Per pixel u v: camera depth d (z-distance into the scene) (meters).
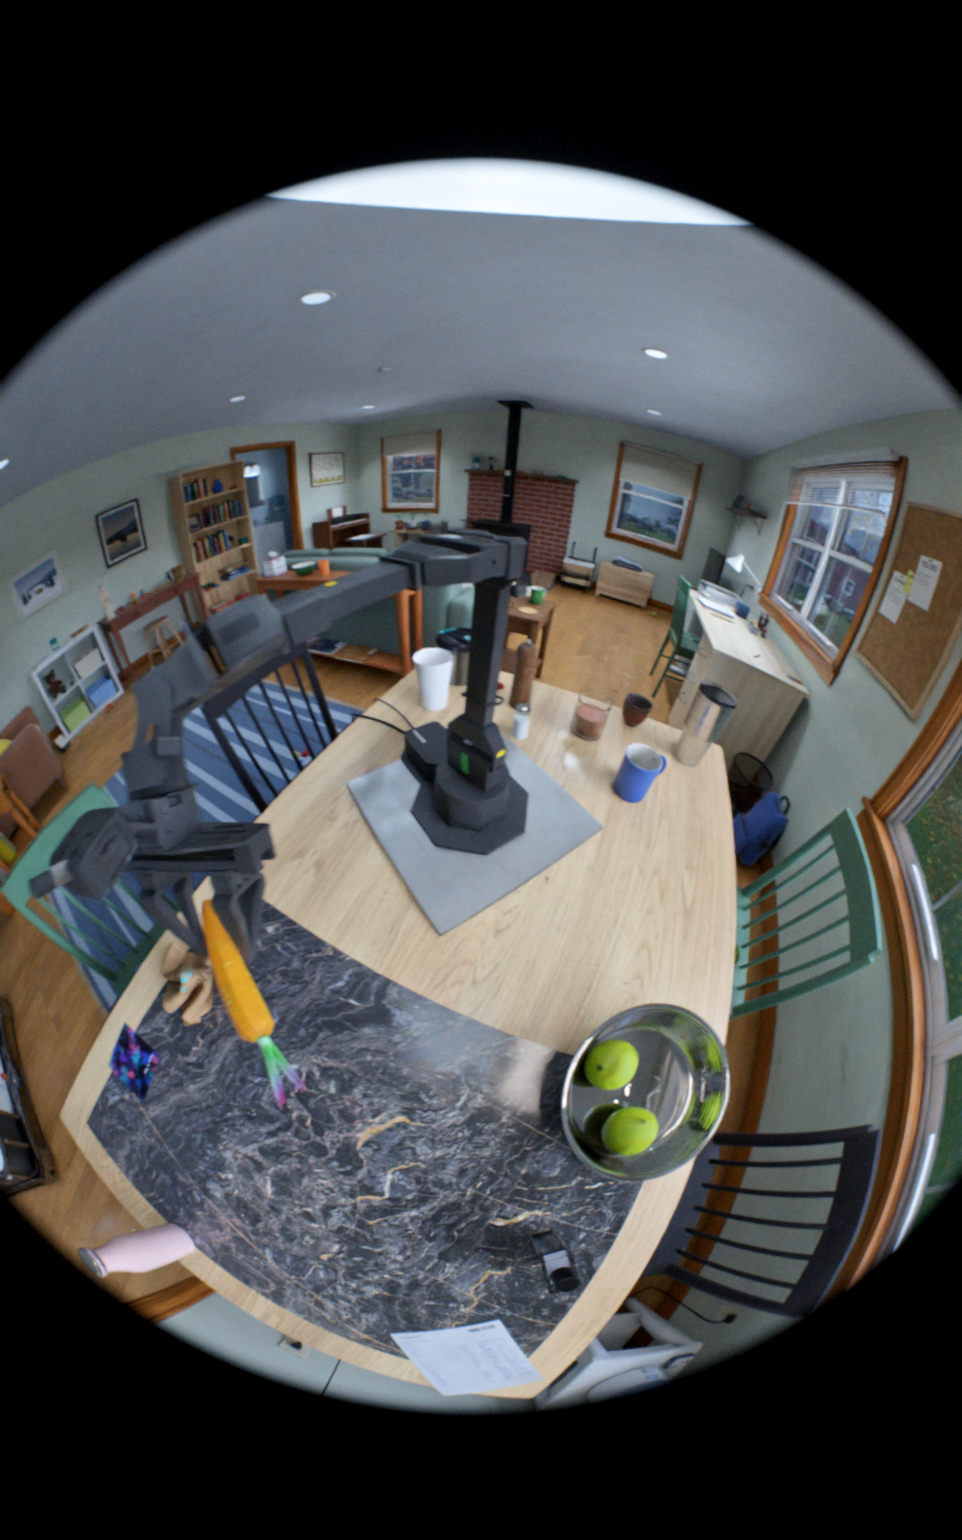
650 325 0.560
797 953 0.924
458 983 0.451
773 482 1.640
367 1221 0.203
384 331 0.881
